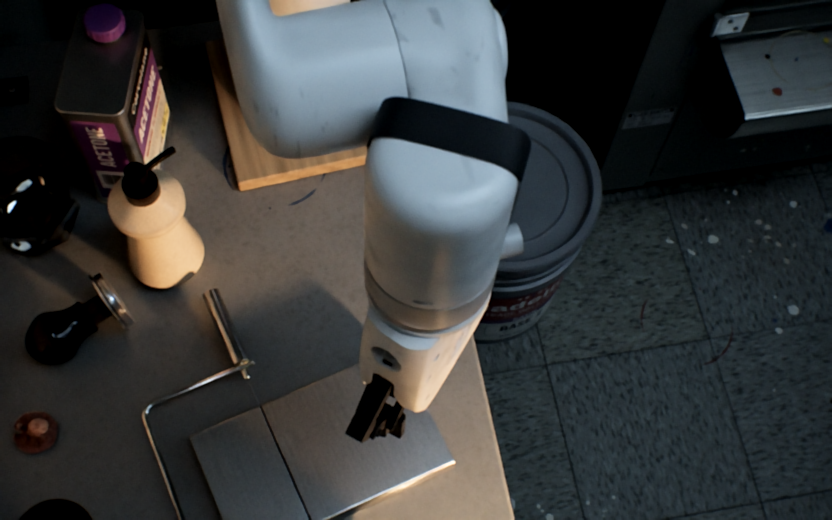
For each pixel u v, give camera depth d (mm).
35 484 1008
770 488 1940
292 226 1128
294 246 1118
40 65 1204
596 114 2022
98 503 1002
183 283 1098
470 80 553
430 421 1018
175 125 1176
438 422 1043
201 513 1001
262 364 1063
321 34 557
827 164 2226
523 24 2047
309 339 1076
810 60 1705
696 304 2087
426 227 525
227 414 1041
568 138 1809
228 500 982
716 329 2066
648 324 2067
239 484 988
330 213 1135
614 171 2064
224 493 984
